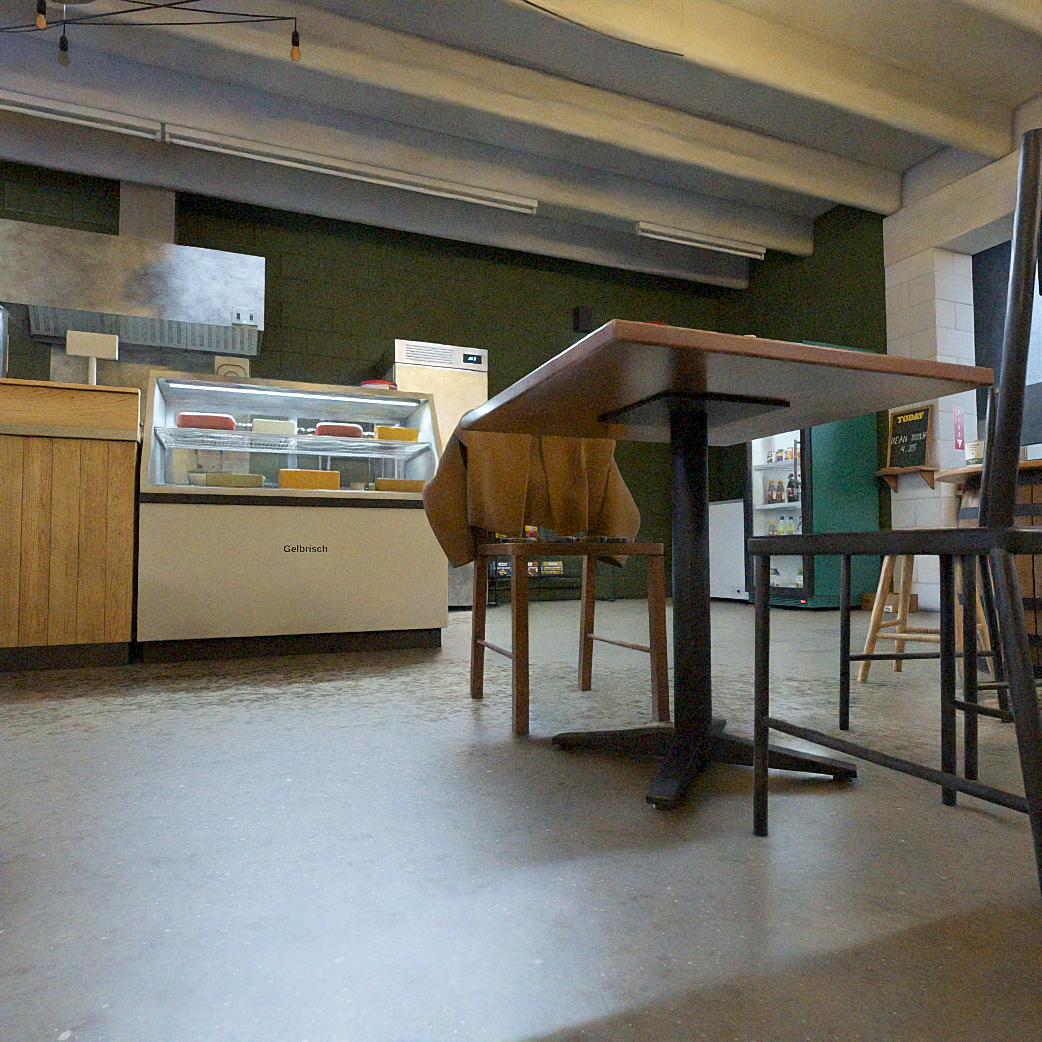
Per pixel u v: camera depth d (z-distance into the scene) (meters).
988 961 0.734
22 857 0.995
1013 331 0.713
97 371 5.115
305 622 2.979
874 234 5.522
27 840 1.055
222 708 1.958
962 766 1.402
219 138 4.331
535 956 0.746
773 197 5.725
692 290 7.181
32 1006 0.666
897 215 5.333
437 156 4.813
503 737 1.637
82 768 1.410
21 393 2.635
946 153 5.026
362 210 5.437
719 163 4.716
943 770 1.194
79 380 5.070
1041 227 0.712
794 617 4.659
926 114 4.296
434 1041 0.616
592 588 2.176
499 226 5.866
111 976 0.713
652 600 1.814
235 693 2.169
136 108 4.123
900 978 0.705
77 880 0.924
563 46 4.013
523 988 0.691
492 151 4.960
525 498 2.110
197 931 0.798
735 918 0.822
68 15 3.769
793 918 0.821
